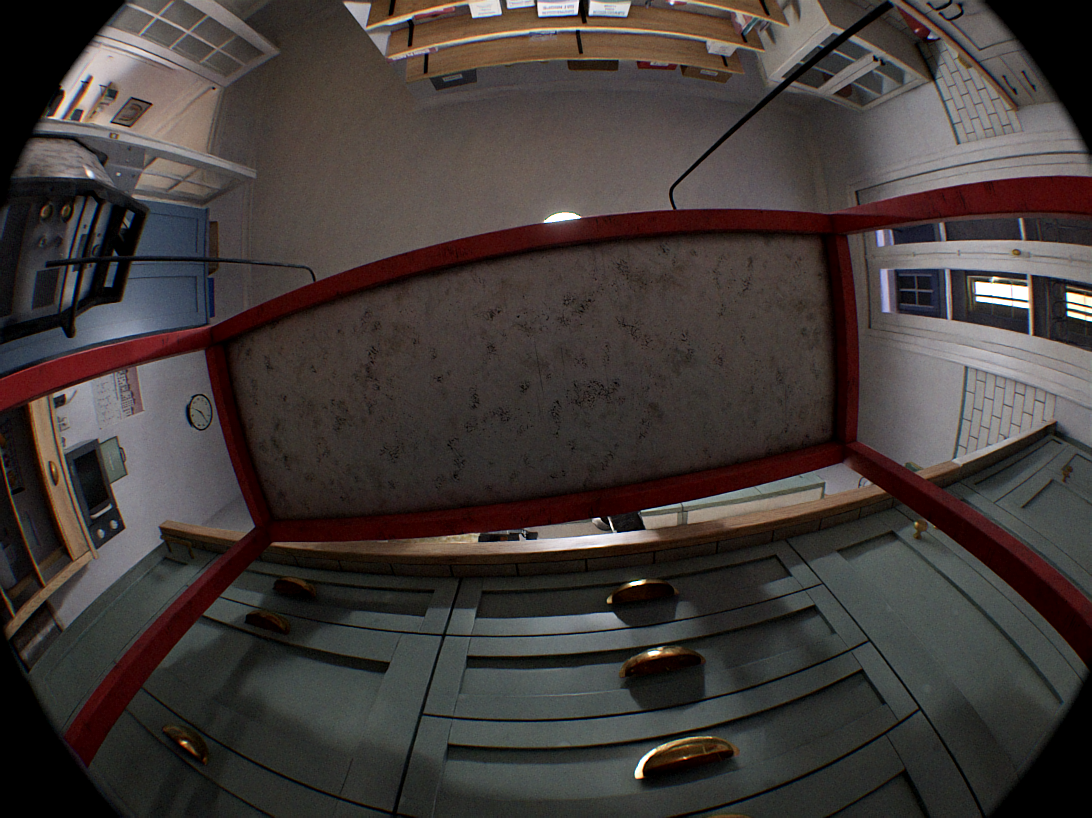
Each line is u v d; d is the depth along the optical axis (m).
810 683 0.305
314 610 0.498
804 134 2.161
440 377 0.485
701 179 2.322
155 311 1.199
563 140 2.263
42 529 0.446
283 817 0.146
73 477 0.635
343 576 0.597
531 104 2.184
